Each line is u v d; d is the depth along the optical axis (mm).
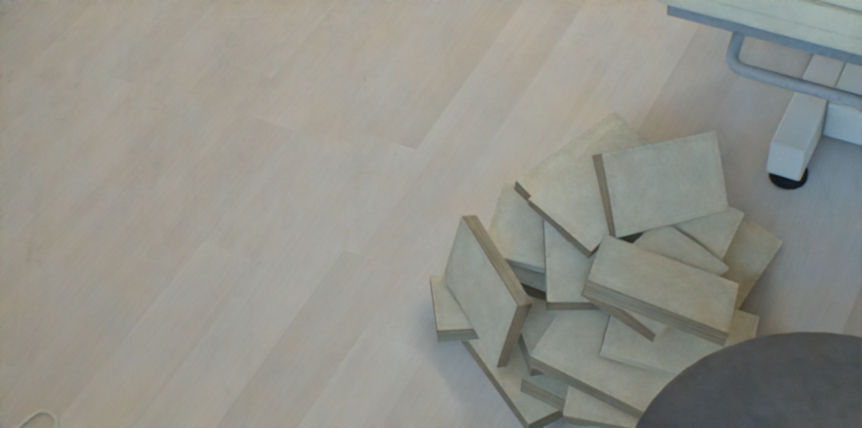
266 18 2363
